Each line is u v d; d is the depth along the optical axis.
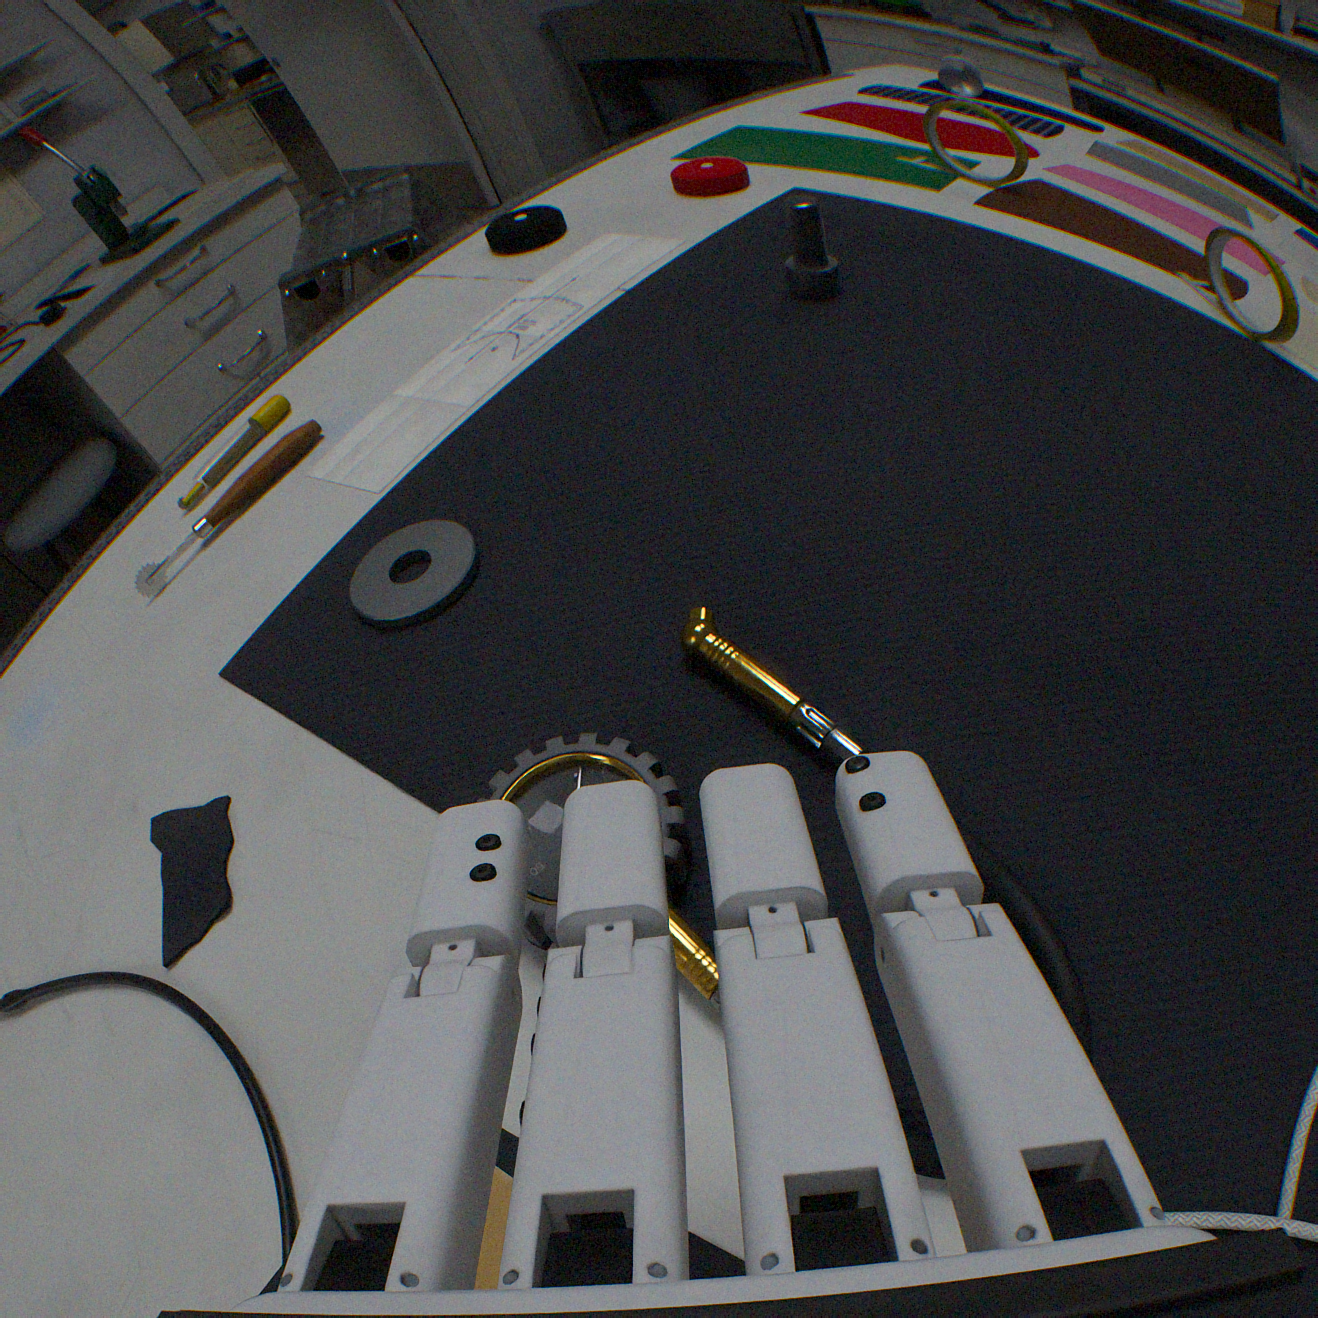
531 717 0.316
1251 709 0.237
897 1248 0.059
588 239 0.428
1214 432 0.266
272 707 0.360
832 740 0.266
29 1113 0.344
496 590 0.341
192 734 0.374
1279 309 0.272
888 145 0.406
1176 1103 0.218
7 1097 0.351
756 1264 0.062
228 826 0.345
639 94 1.837
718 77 1.682
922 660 0.278
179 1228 0.304
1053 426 0.290
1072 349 0.299
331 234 0.867
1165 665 0.251
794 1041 0.078
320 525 0.393
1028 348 0.306
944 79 0.423
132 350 1.244
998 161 0.374
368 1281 0.068
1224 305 0.274
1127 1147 0.061
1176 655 0.251
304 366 0.462
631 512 0.334
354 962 0.311
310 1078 0.304
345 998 0.308
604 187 0.456
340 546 0.380
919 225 0.355
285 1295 0.056
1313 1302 0.189
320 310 0.869
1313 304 0.265
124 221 1.264
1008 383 0.303
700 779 0.289
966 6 0.625
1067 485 0.280
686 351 0.360
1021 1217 0.058
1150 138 0.866
